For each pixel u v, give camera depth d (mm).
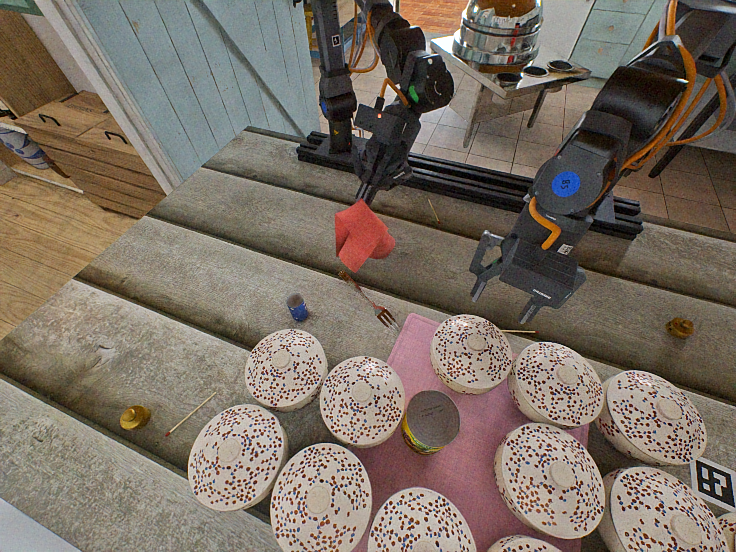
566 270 327
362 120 481
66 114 1436
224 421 445
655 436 427
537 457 406
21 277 1595
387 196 864
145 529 450
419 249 752
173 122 1042
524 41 1843
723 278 697
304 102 1600
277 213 828
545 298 339
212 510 463
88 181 1618
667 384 477
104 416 539
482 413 535
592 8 2355
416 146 2244
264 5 1190
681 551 353
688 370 578
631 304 660
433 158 896
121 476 488
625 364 586
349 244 621
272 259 737
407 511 380
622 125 277
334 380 477
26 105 1486
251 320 644
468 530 377
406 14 3912
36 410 545
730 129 1910
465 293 679
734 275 702
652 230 783
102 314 655
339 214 559
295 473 405
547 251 318
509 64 1893
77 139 1319
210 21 1031
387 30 511
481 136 2313
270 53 1296
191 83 1049
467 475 483
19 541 396
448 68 2115
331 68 745
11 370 587
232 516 458
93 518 458
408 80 509
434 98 493
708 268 713
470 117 2051
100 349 610
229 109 1217
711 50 387
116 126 1373
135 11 844
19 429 528
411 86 512
